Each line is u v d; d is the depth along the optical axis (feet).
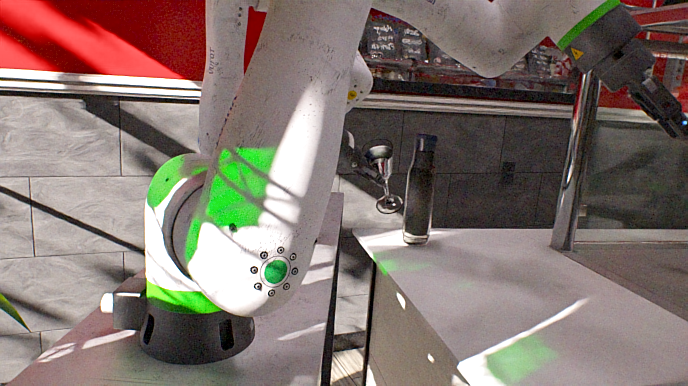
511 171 8.603
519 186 8.840
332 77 1.493
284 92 1.444
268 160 1.435
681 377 2.303
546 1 2.487
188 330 2.037
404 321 3.603
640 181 10.085
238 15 3.951
